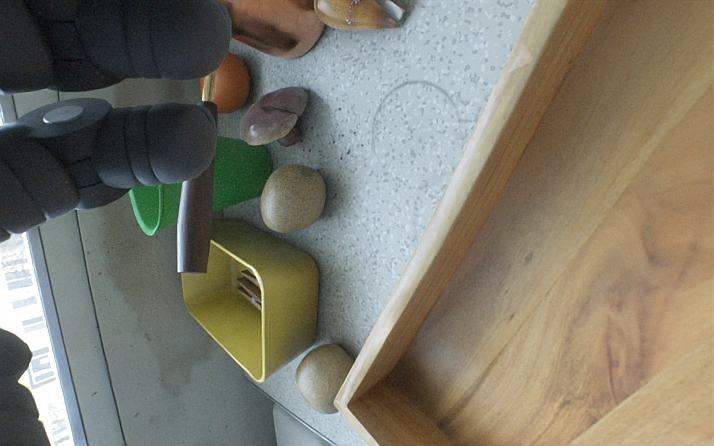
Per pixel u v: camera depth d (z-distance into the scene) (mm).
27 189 67
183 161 79
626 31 120
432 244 148
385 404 216
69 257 293
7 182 64
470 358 190
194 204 172
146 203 282
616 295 136
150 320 342
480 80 173
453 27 177
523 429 173
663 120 117
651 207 124
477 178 130
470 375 191
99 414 319
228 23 76
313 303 284
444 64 185
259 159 295
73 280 296
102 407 320
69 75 67
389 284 237
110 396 325
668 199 120
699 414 124
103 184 80
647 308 129
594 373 145
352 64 229
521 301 165
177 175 82
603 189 134
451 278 191
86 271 304
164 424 358
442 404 208
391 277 235
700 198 114
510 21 157
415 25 192
